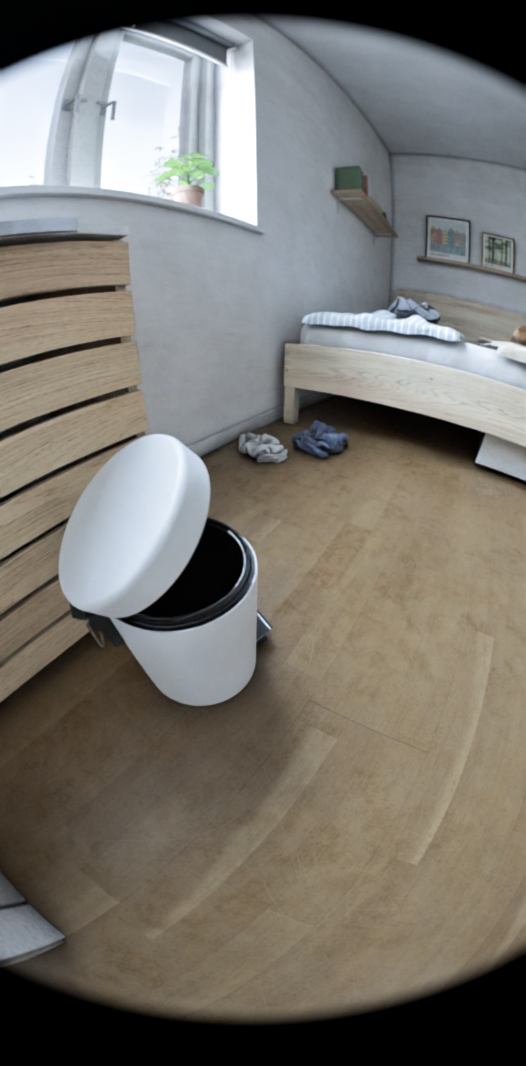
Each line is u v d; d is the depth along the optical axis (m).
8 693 0.332
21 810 0.210
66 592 0.225
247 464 1.005
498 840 0.153
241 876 0.183
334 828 0.234
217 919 0.124
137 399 0.377
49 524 0.337
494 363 0.746
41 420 0.558
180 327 0.768
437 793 0.248
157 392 0.813
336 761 0.314
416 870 0.157
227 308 0.871
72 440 0.324
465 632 0.463
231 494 0.853
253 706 0.389
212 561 0.402
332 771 0.302
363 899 0.136
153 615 0.426
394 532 0.708
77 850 0.184
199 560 0.408
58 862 0.159
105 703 0.380
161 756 0.321
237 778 0.300
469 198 1.119
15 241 0.160
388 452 1.103
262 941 0.092
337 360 1.054
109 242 0.231
